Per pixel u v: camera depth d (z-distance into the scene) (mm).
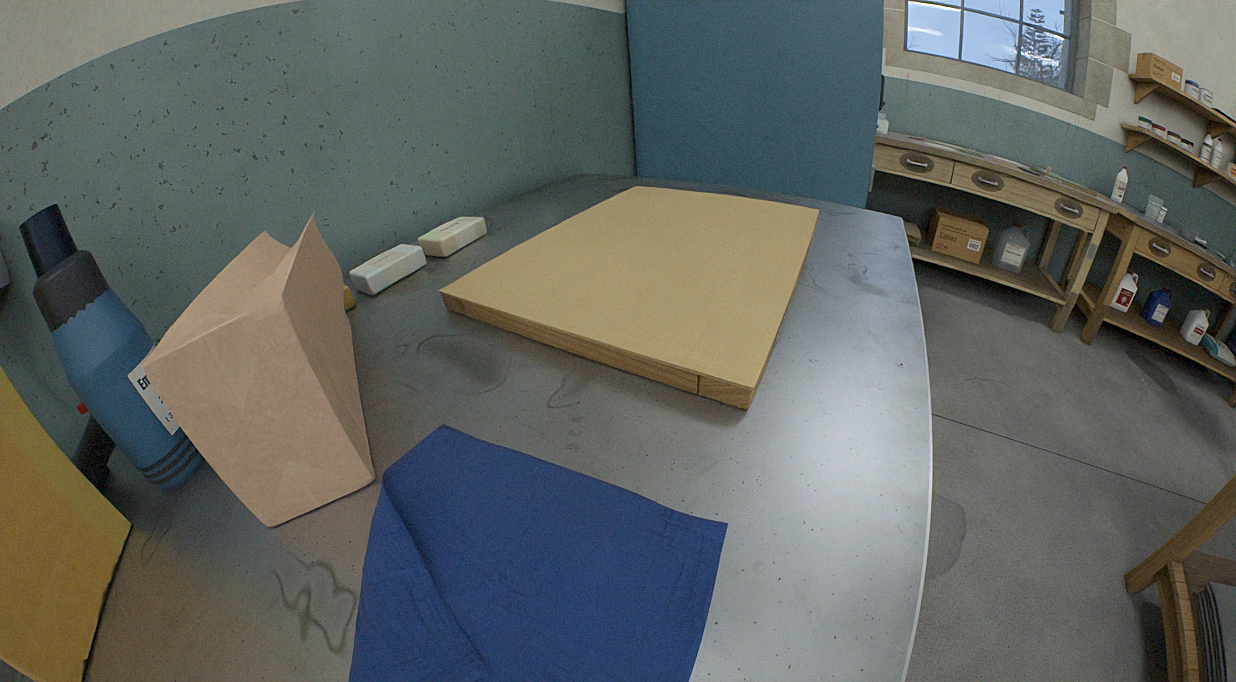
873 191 2470
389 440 229
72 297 97
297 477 166
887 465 184
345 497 190
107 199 180
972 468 1014
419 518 180
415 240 579
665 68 842
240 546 151
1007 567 696
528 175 745
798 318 312
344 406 206
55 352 146
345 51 372
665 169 1004
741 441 214
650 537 170
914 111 1986
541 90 695
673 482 196
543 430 233
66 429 158
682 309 295
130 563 113
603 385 263
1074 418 1033
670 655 123
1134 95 820
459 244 502
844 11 554
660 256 378
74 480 94
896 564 137
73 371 101
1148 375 1048
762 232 421
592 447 220
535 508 187
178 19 173
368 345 327
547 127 744
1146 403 916
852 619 122
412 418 246
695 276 338
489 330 331
